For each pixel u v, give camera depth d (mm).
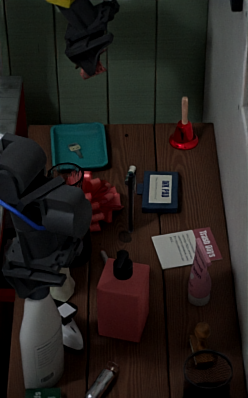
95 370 1841
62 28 2453
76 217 1500
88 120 2635
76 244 1624
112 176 2223
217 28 2228
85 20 1999
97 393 1777
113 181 2212
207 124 2350
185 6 2418
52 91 2574
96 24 1996
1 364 2891
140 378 1827
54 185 1510
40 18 2434
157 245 2066
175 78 2553
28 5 2410
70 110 2614
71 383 1820
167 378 1827
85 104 2602
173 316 1932
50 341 1734
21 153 1492
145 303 1876
